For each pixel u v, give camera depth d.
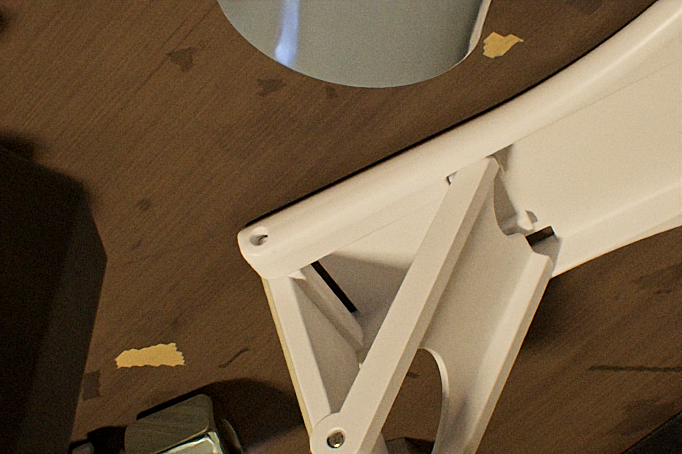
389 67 0.193
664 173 0.292
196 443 0.296
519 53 0.257
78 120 0.241
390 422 0.343
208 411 0.301
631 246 0.313
